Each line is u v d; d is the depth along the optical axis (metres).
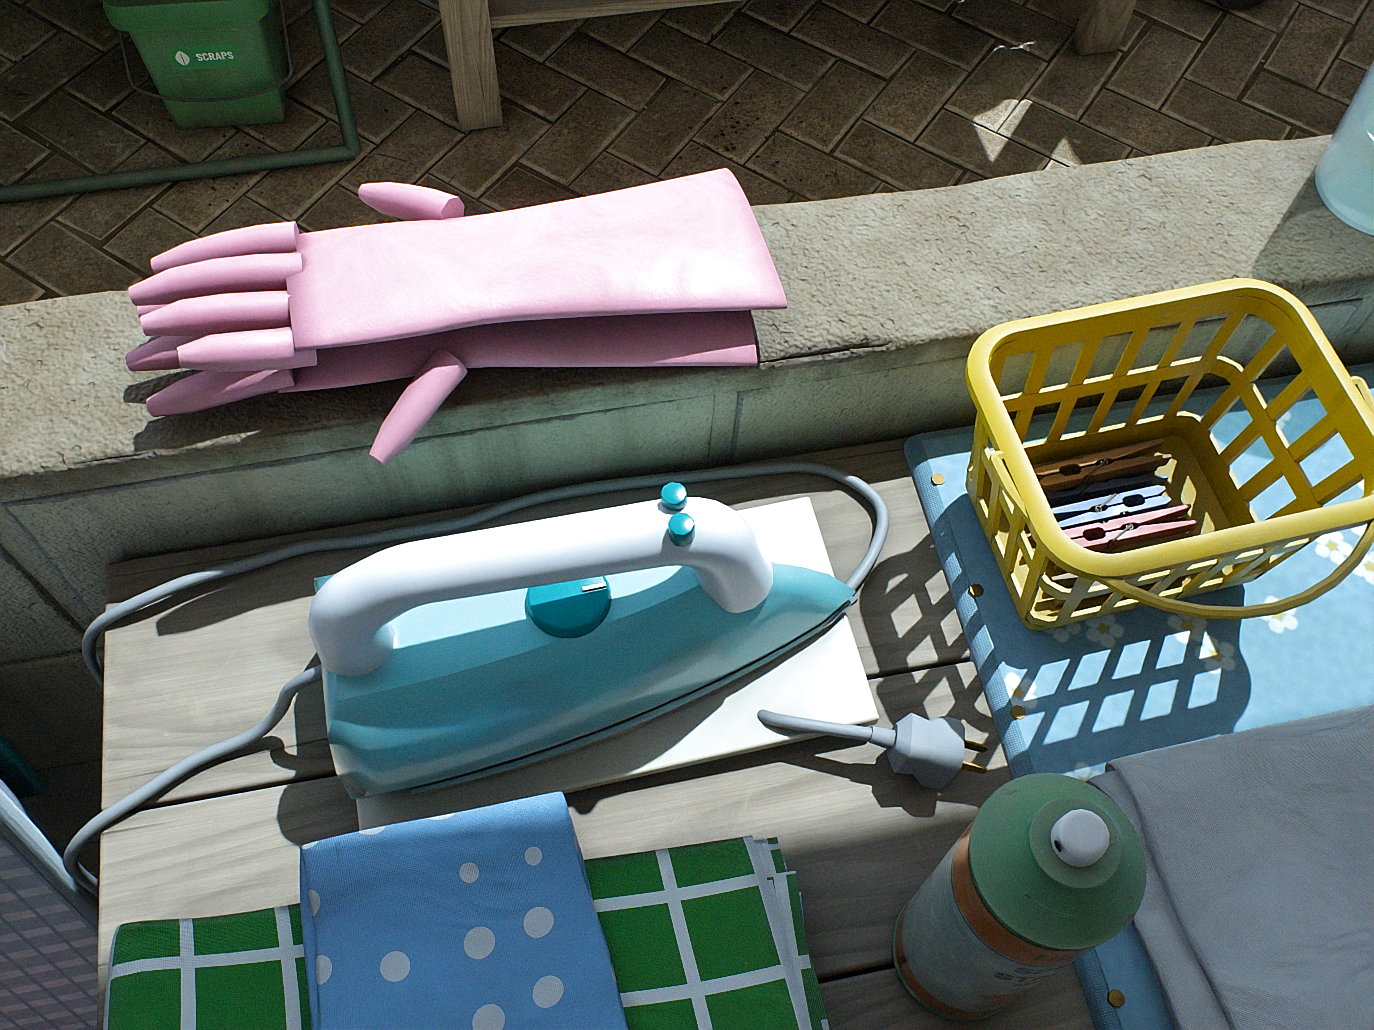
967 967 0.538
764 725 0.678
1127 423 0.747
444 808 0.657
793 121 2.115
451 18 1.888
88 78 2.117
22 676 0.841
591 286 0.663
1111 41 2.190
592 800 0.672
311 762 0.678
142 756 0.677
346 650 0.589
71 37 2.167
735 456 0.782
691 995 0.583
